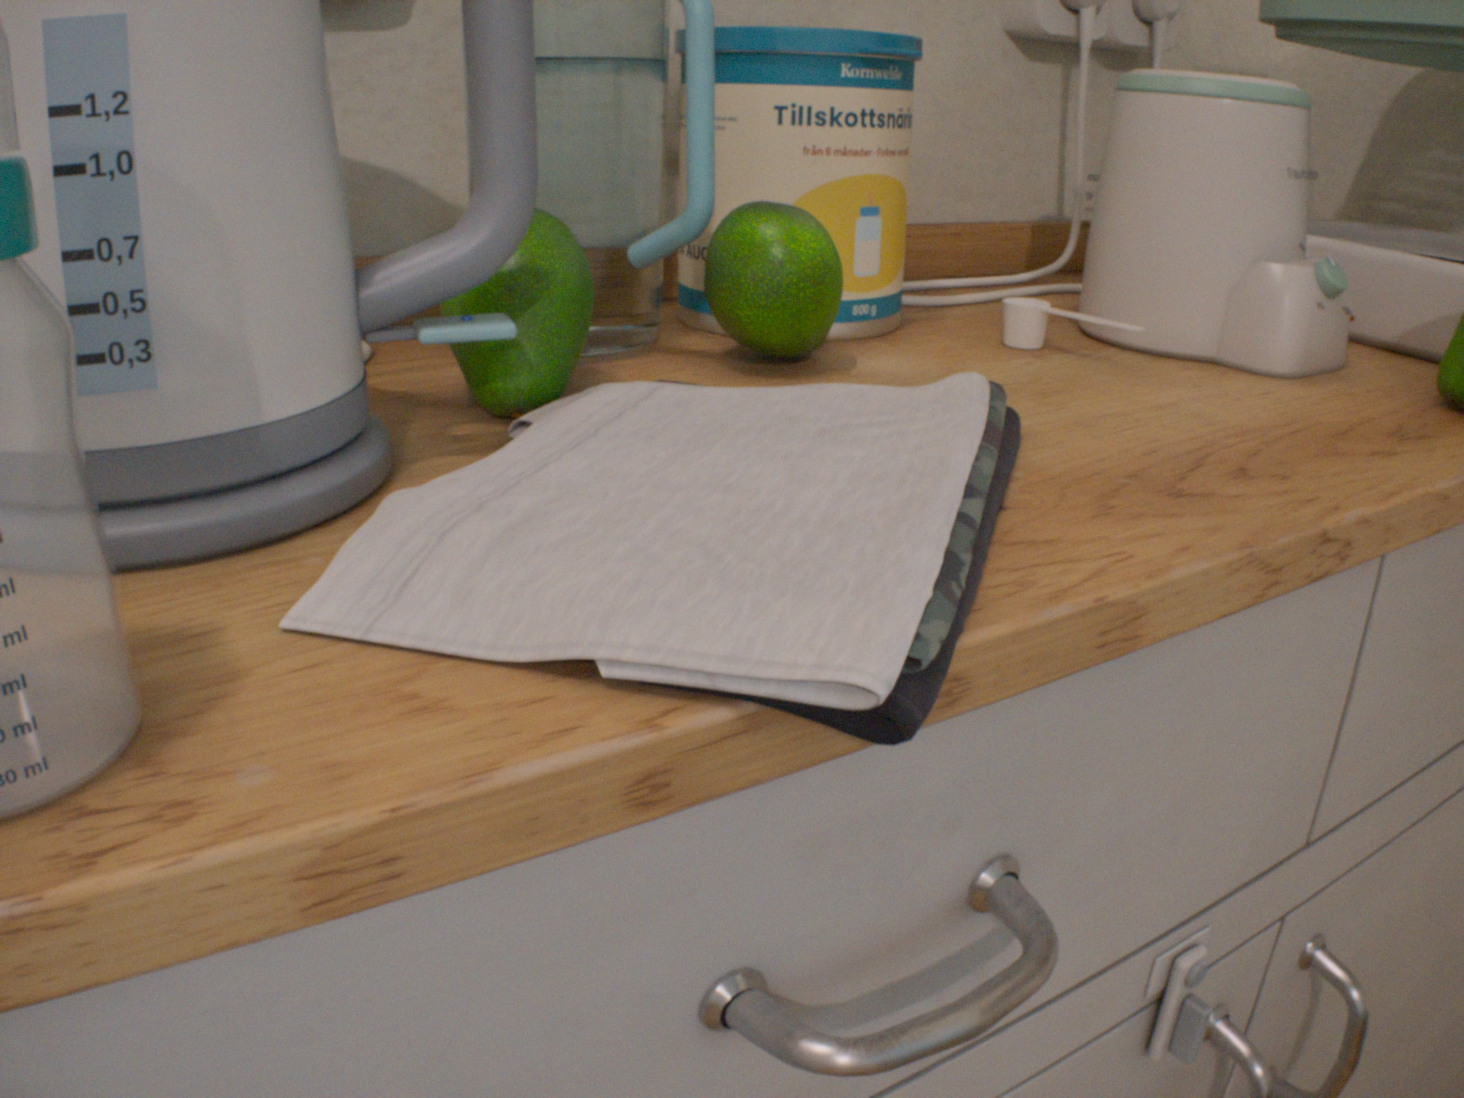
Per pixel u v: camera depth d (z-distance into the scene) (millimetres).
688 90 489
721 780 257
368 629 275
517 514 314
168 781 216
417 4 586
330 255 340
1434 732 541
